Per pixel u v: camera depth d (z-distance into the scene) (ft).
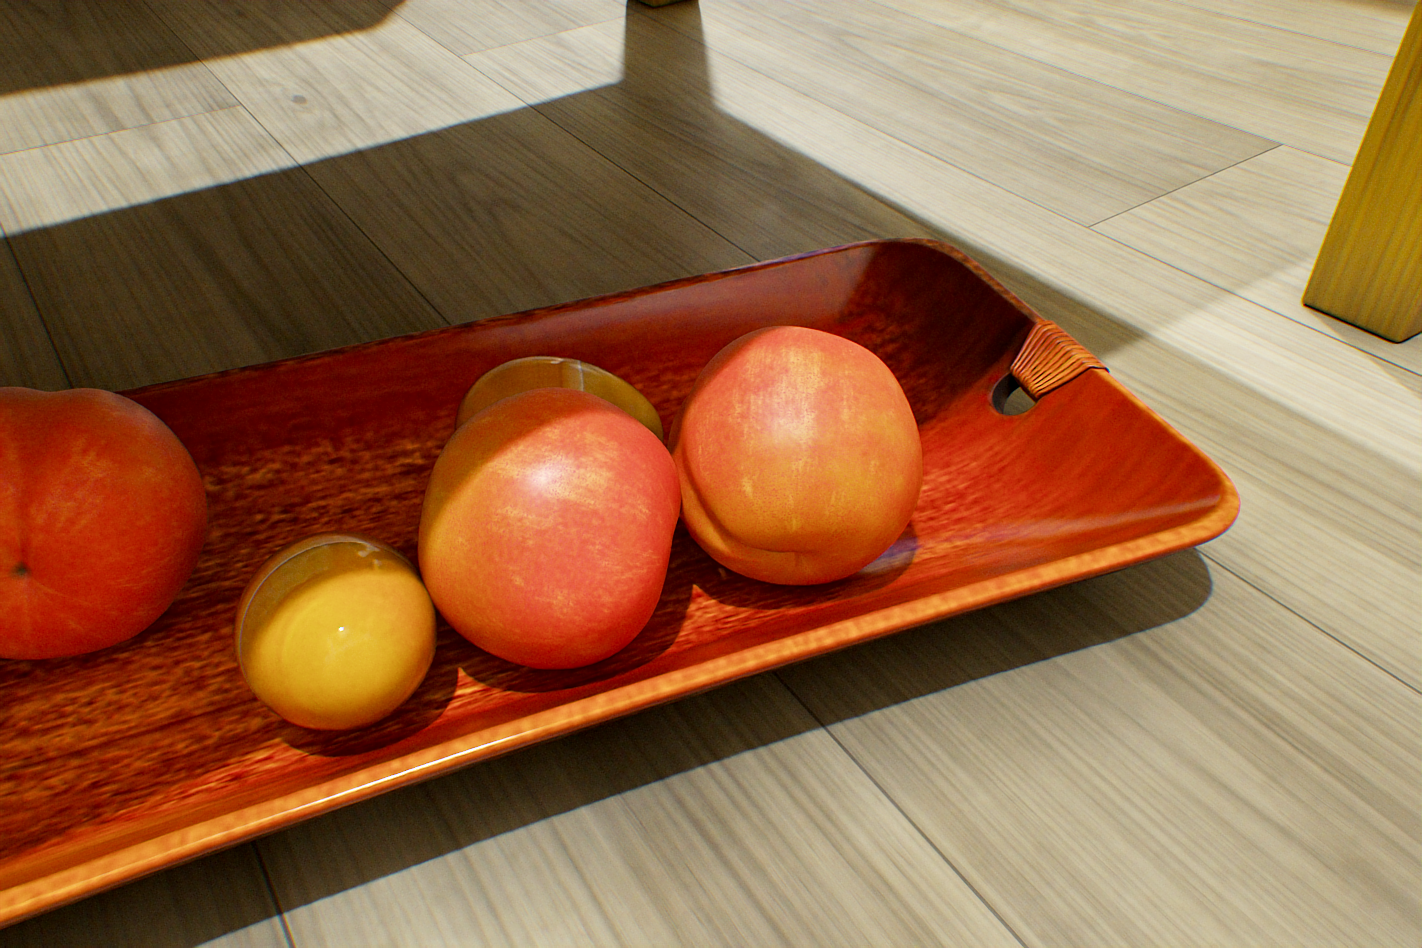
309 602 0.976
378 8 2.984
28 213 2.083
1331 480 1.393
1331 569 1.277
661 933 0.966
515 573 0.984
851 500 1.065
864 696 1.152
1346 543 1.308
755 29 2.776
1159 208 1.961
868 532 1.095
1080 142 2.186
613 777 1.087
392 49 2.739
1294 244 1.843
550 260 1.901
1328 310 1.669
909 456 1.112
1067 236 1.898
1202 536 1.115
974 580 1.104
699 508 1.129
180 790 1.036
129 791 1.050
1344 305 1.647
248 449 1.377
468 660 1.162
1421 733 1.108
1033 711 1.133
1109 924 0.964
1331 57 2.444
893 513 1.104
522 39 2.774
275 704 0.997
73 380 1.657
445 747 0.943
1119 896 0.982
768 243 1.922
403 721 1.082
